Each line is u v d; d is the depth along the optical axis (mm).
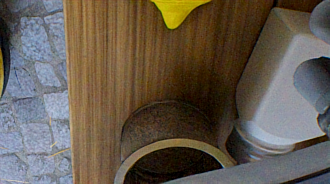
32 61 1147
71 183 1378
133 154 242
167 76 271
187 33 252
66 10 259
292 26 202
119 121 299
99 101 292
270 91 215
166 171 316
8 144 1336
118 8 252
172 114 264
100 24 260
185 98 277
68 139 1277
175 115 282
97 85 285
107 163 323
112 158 319
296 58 201
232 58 255
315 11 120
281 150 241
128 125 288
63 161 1331
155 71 271
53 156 1328
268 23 228
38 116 1249
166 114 284
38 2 1046
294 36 196
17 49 1135
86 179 337
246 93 244
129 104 289
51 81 1170
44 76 1166
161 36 256
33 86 1191
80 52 274
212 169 279
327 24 116
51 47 1112
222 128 285
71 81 288
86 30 264
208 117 282
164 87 276
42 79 1173
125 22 256
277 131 229
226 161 232
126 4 249
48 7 1048
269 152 243
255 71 236
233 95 269
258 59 234
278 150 241
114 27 259
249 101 237
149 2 246
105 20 258
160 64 267
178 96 278
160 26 253
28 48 1125
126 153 266
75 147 320
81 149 320
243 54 252
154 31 255
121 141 294
